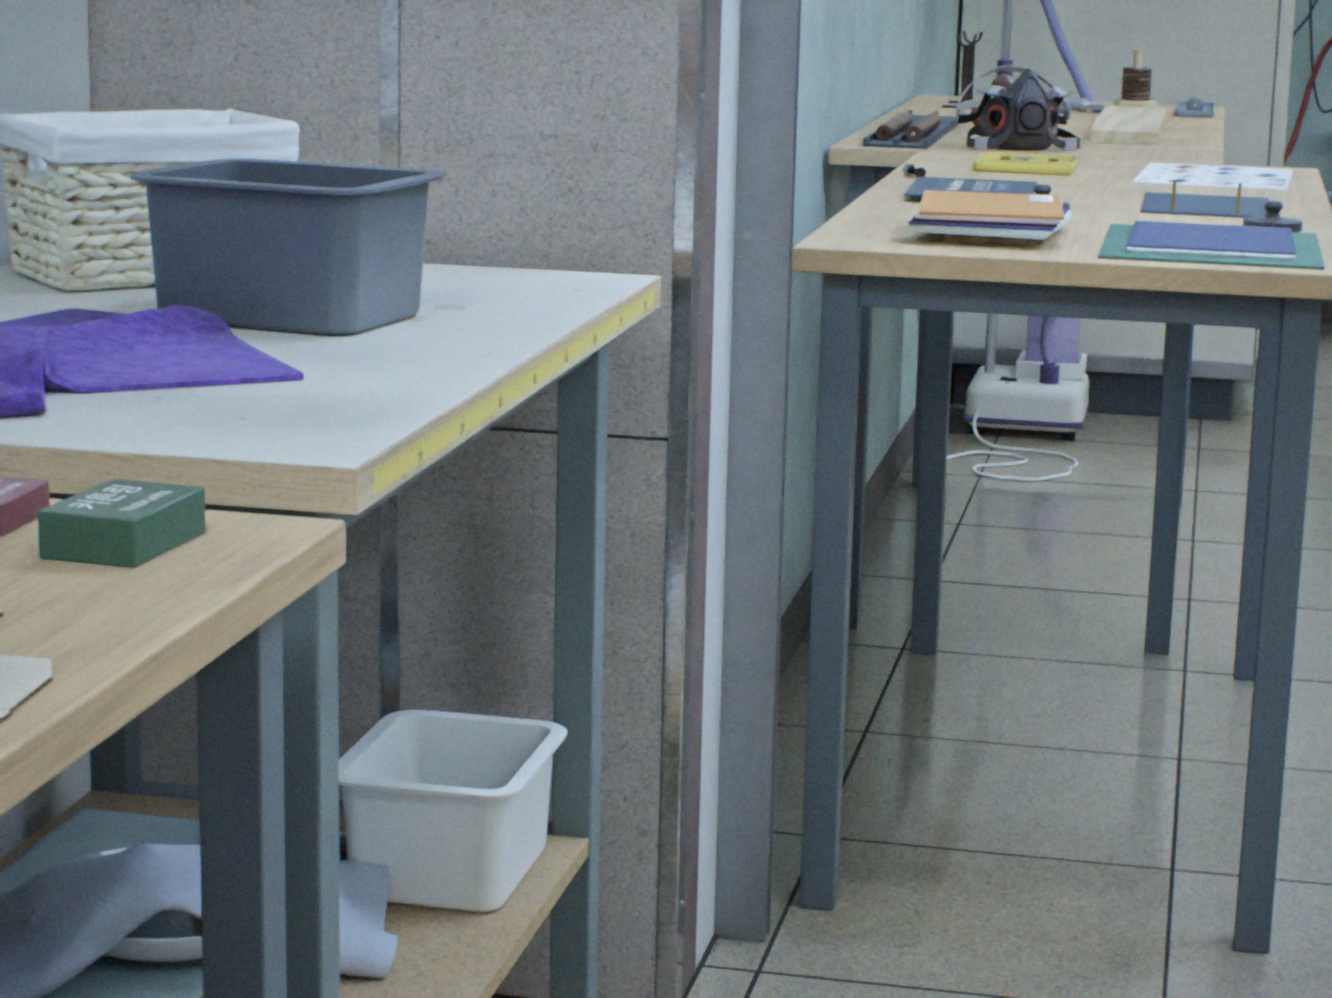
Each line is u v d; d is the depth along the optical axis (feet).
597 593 8.146
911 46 16.768
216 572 4.730
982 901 10.139
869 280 9.479
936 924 9.899
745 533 9.363
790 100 8.996
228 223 6.871
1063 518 16.535
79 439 5.519
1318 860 10.660
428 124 8.512
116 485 4.987
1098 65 19.406
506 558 8.780
